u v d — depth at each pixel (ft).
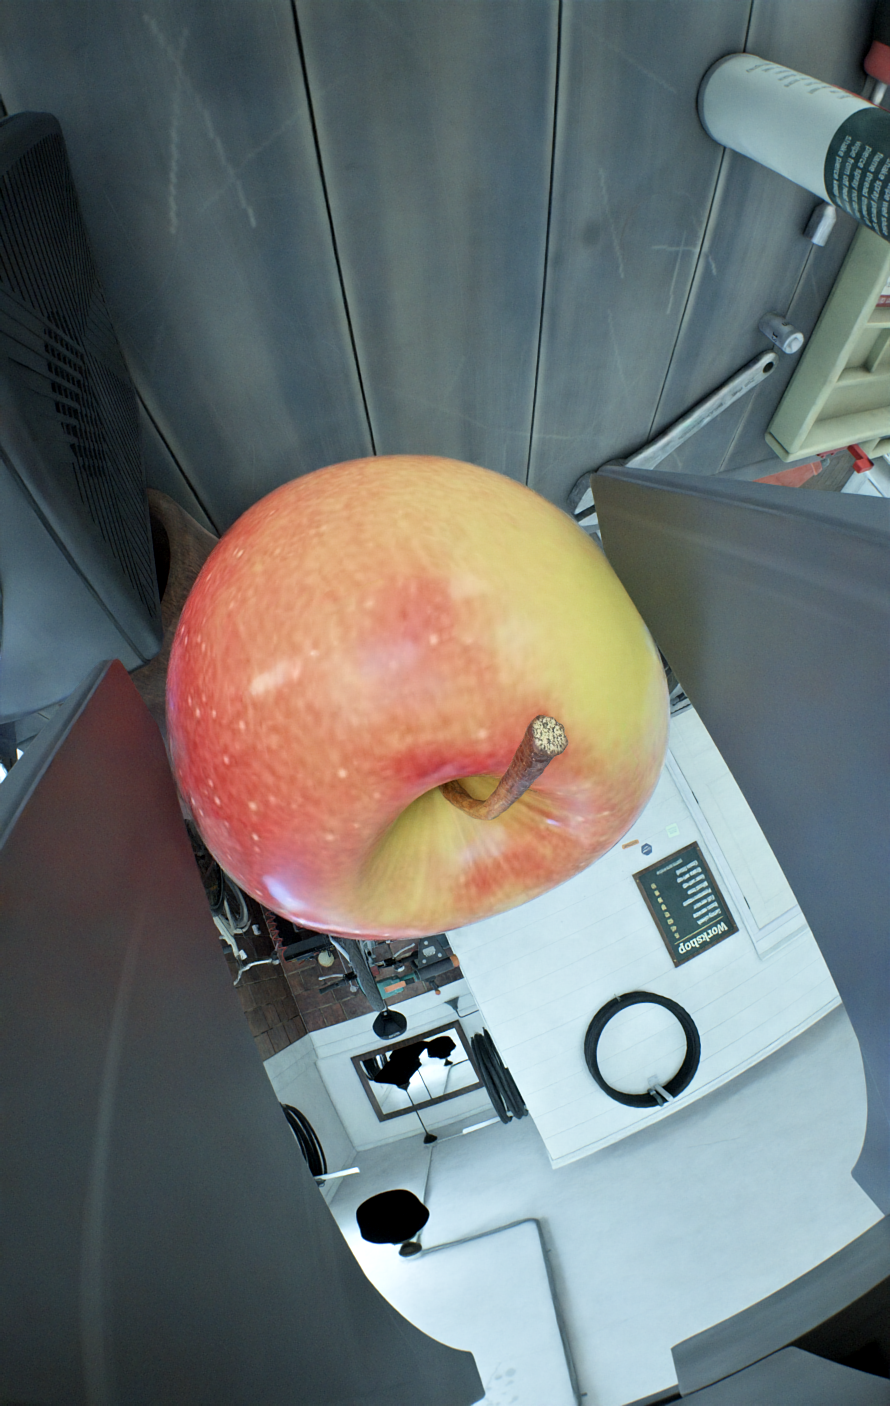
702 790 11.551
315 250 0.633
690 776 11.684
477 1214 8.136
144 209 0.477
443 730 0.178
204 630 0.206
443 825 0.250
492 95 0.490
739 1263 4.041
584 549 0.225
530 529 0.209
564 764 0.193
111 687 0.184
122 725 0.183
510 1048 9.678
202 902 0.189
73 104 0.311
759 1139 6.797
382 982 7.516
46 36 0.215
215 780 0.196
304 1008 15.764
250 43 0.338
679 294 0.910
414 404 0.964
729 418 1.334
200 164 0.458
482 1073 10.563
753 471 1.628
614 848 11.171
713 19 0.386
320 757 0.179
